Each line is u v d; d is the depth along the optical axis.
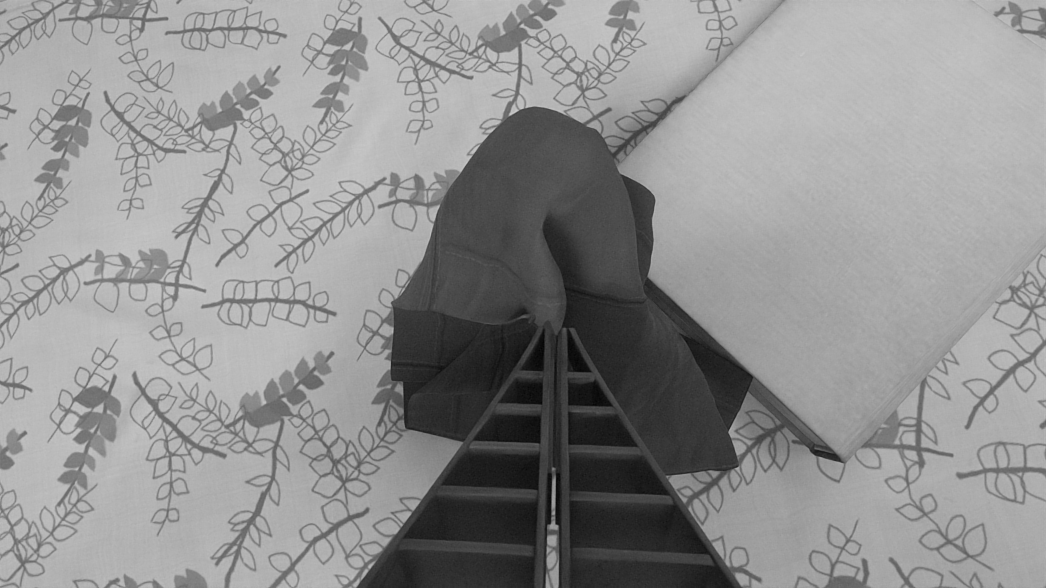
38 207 0.356
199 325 0.331
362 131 0.346
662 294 0.294
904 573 0.274
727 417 0.288
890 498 0.281
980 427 0.284
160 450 0.319
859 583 0.275
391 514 0.301
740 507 0.286
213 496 0.311
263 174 0.347
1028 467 0.278
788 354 0.266
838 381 0.262
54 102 0.370
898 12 0.294
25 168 0.362
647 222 0.277
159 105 0.363
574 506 0.119
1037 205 0.269
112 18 0.379
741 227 0.279
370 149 0.343
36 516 0.318
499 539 0.129
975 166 0.275
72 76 0.373
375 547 0.298
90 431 0.324
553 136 0.159
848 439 0.257
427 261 0.208
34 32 0.382
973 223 0.270
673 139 0.291
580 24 0.347
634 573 0.108
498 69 0.346
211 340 0.329
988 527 0.275
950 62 0.286
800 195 0.280
